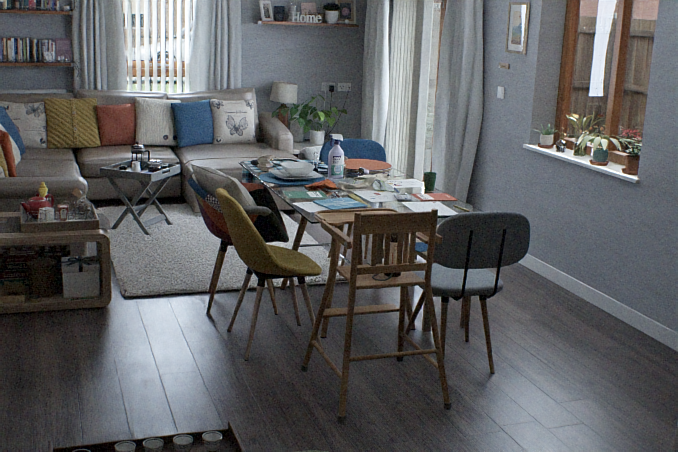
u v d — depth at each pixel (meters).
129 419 3.595
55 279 4.888
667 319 4.681
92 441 3.397
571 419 3.764
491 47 6.403
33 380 3.916
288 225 6.831
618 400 3.970
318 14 8.494
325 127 8.975
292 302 5.125
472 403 3.886
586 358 4.455
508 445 3.513
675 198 4.579
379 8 8.056
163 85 8.373
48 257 5.031
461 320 4.823
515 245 4.001
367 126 8.541
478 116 6.551
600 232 5.231
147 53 8.233
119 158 7.283
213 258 5.867
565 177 5.563
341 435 3.543
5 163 5.881
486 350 4.512
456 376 4.171
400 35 8.135
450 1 6.666
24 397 3.743
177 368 4.125
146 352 4.296
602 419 3.773
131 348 4.337
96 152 7.403
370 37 8.330
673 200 4.595
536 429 3.660
